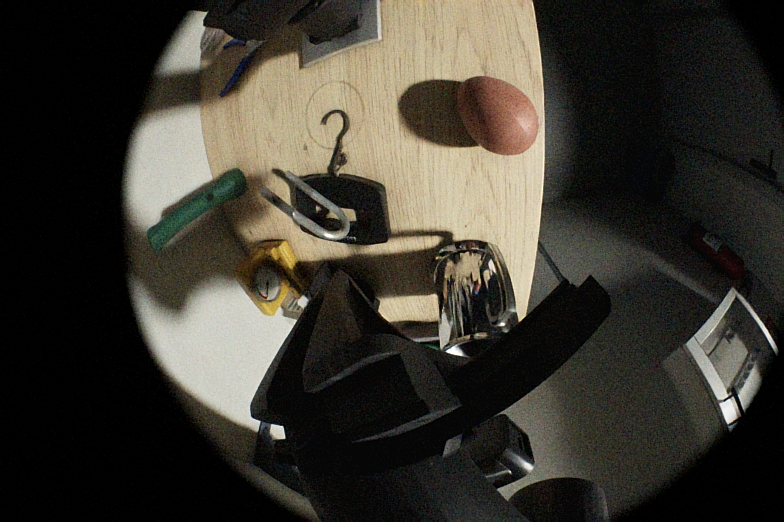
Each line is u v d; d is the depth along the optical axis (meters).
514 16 0.130
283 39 0.104
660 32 0.550
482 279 0.197
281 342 0.256
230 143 0.141
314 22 0.076
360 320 0.075
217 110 0.111
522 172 0.210
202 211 0.099
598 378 0.320
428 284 0.274
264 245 0.207
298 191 0.174
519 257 0.265
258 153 0.160
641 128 1.014
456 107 0.173
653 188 1.068
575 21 0.688
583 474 0.112
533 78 0.163
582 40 0.749
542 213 1.103
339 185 0.178
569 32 0.730
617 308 0.487
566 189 1.199
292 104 0.145
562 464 0.155
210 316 0.111
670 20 0.391
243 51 0.088
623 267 0.633
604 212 1.030
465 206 0.223
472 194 0.217
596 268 0.665
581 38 0.743
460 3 0.121
